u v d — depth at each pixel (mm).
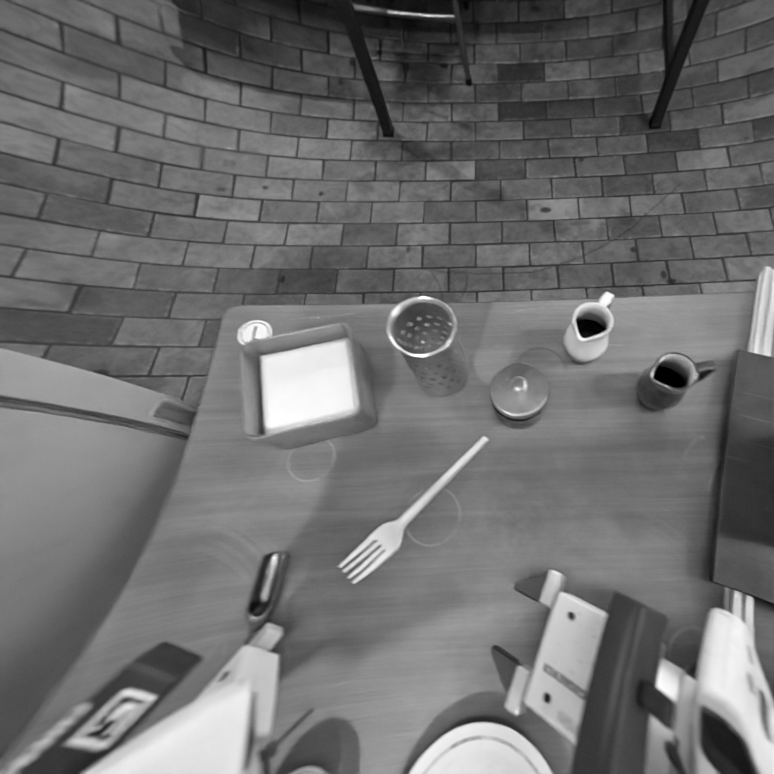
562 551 484
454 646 452
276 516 501
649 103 1814
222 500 508
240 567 483
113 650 465
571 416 542
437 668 446
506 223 1606
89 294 1480
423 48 1927
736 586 448
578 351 528
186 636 464
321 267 1533
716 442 529
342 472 518
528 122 1789
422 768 407
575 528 493
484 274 1523
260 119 1771
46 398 504
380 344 581
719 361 569
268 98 1808
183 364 1397
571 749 425
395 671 446
